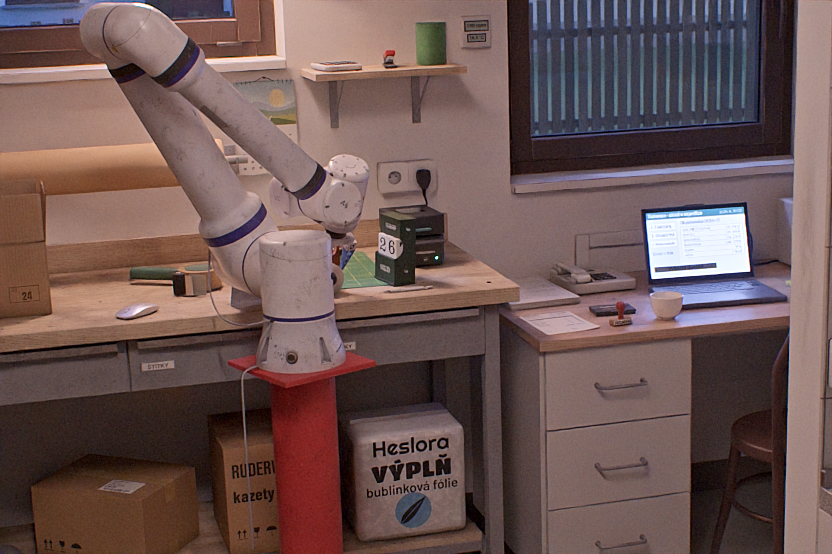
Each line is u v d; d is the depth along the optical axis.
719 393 4.557
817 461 2.339
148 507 3.641
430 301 3.534
